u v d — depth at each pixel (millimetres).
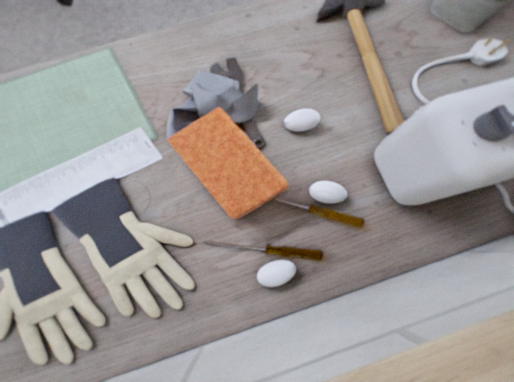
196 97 556
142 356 510
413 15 649
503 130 337
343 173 577
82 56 626
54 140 588
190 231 554
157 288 517
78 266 541
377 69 596
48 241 533
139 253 523
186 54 631
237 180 481
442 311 317
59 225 557
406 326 310
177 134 509
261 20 647
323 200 536
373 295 467
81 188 571
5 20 1697
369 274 538
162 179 575
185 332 518
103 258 520
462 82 616
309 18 648
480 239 550
